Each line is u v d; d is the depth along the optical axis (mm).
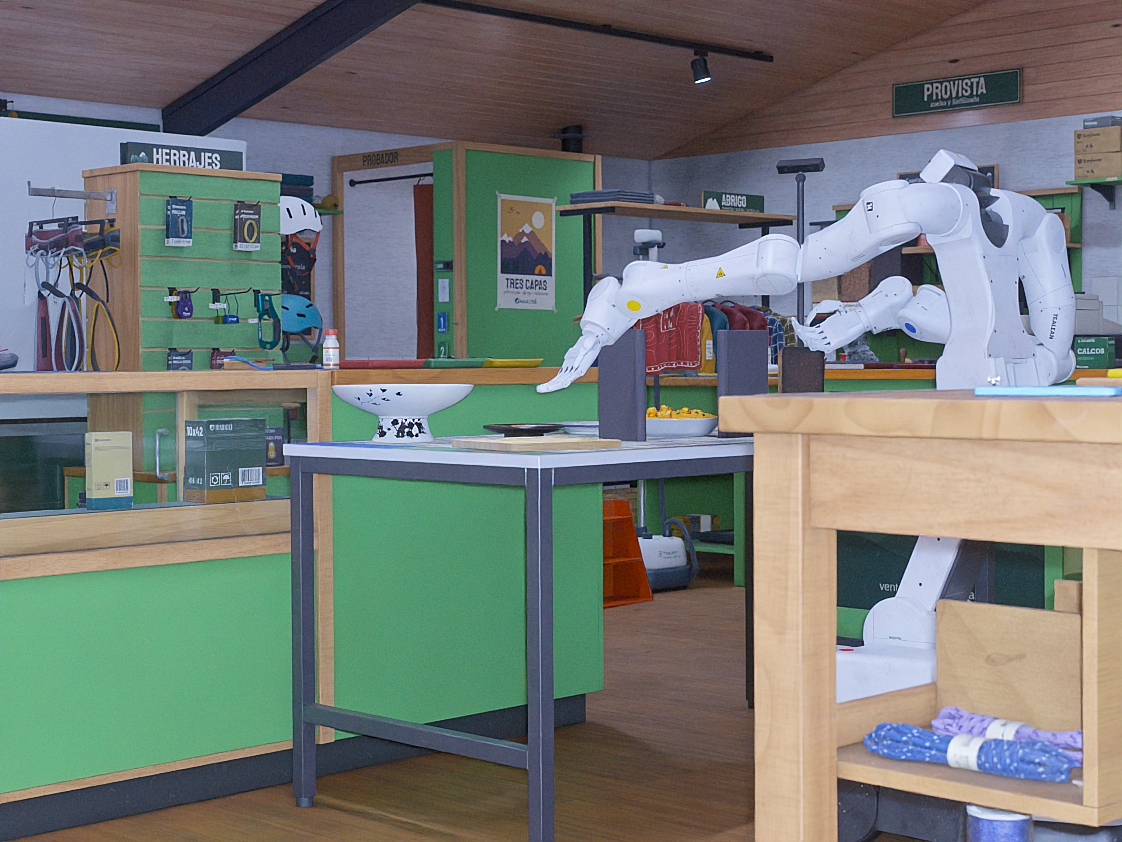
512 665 4635
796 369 4510
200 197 6288
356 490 4277
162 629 3919
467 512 4520
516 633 4643
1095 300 5959
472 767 4348
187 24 8529
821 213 11163
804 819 2021
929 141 10621
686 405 7932
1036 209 3765
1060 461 1805
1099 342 5606
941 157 3638
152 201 6156
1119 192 9813
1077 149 9711
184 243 6204
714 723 4852
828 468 1999
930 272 10619
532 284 9944
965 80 10425
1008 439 1795
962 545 3643
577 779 4217
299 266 10126
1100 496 1777
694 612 6964
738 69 10657
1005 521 1849
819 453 2007
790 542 2018
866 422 1908
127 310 6192
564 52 9834
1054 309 3795
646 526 7696
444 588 4472
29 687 3705
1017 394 1967
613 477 3585
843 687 3575
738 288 3691
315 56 8631
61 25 8279
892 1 10046
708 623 6674
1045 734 2062
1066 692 2143
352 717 3842
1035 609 2173
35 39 8373
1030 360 3655
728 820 3838
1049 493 1814
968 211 3561
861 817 3578
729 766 4343
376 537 4321
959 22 10465
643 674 5608
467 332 9623
